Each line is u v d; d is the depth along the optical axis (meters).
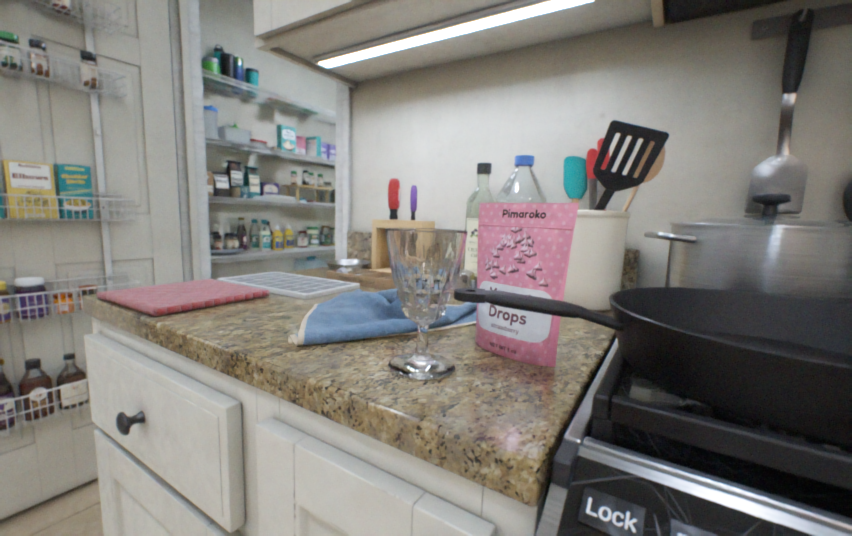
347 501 0.327
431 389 0.349
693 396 0.264
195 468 0.469
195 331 0.493
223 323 0.531
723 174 0.683
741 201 0.674
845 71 0.591
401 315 0.555
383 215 1.104
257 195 2.638
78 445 1.472
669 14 0.701
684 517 0.223
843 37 0.589
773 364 0.220
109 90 1.435
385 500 0.303
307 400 0.366
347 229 1.164
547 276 0.404
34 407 1.285
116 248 1.505
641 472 0.247
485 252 0.464
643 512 0.228
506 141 0.888
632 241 0.771
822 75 0.605
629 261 0.759
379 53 0.864
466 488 0.284
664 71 0.714
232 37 2.470
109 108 1.441
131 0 1.464
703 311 0.428
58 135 1.332
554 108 0.824
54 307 1.312
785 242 0.424
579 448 0.269
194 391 0.456
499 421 0.298
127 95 1.482
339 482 0.330
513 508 0.265
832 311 0.377
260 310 0.608
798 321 0.393
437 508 0.286
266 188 2.706
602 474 0.252
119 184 1.492
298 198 2.797
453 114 0.953
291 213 2.991
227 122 2.502
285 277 0.873
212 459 0.444
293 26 0.779
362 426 0.329
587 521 0.233
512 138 0.880
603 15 0.702
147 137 1.551
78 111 1.369
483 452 0.268
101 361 0.605
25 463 1.352
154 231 1.608
